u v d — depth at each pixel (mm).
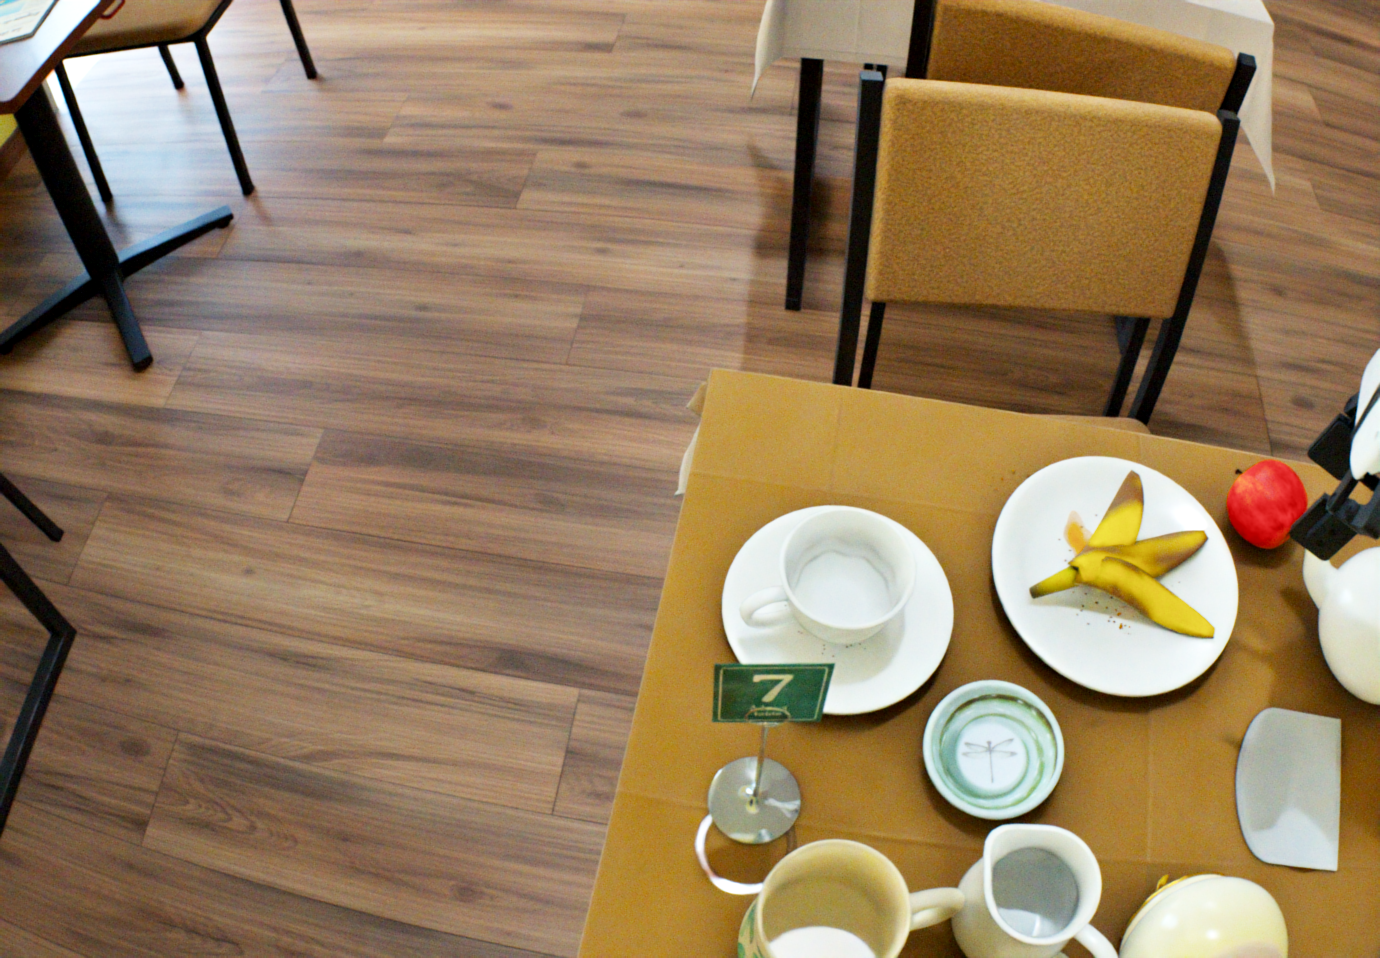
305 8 2707
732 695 548
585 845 1415
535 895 1375
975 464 824
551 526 1710
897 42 1427
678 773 694
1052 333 1905
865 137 1003
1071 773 676
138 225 2206
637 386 1865
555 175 2200
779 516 805
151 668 1583
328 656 1591
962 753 682
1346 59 2529
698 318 1950
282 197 2218
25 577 1467
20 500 1604
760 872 653
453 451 1802
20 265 2169
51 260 2166
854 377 1859
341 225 2148
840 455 834
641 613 1617
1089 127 954
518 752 1496
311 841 1422
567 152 2243
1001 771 673
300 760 1494
